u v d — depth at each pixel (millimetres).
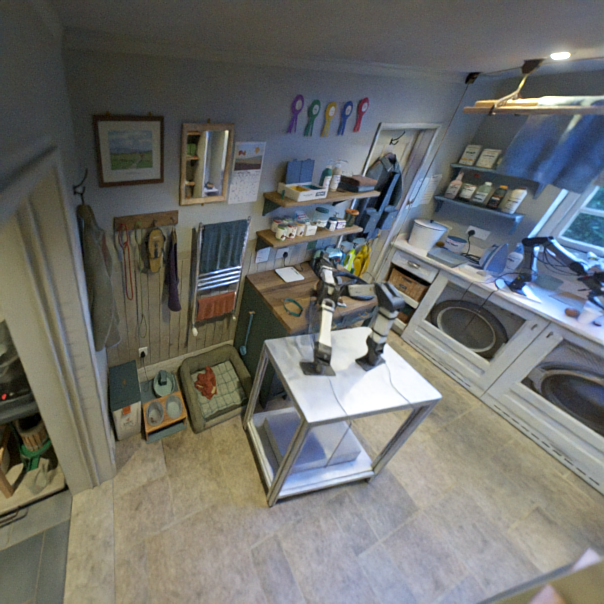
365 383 1218
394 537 1366
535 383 1766
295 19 865
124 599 1180
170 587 1211
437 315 2298
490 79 2004
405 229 2572
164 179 1442
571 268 1602
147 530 1375
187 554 1302
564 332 1607
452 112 2050
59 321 933
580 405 1577
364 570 1266
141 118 1242
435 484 1565
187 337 2115
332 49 1261
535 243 1743
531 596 778
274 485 1383
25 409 1098
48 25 786
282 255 2070
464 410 1961
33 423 1492
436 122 2035
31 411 1107
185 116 1331
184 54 1197
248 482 1559
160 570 1256
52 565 1264
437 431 1828
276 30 984
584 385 1557
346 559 1296
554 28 908
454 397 2050
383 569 1269
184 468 1616
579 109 1196
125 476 1576
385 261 2595
